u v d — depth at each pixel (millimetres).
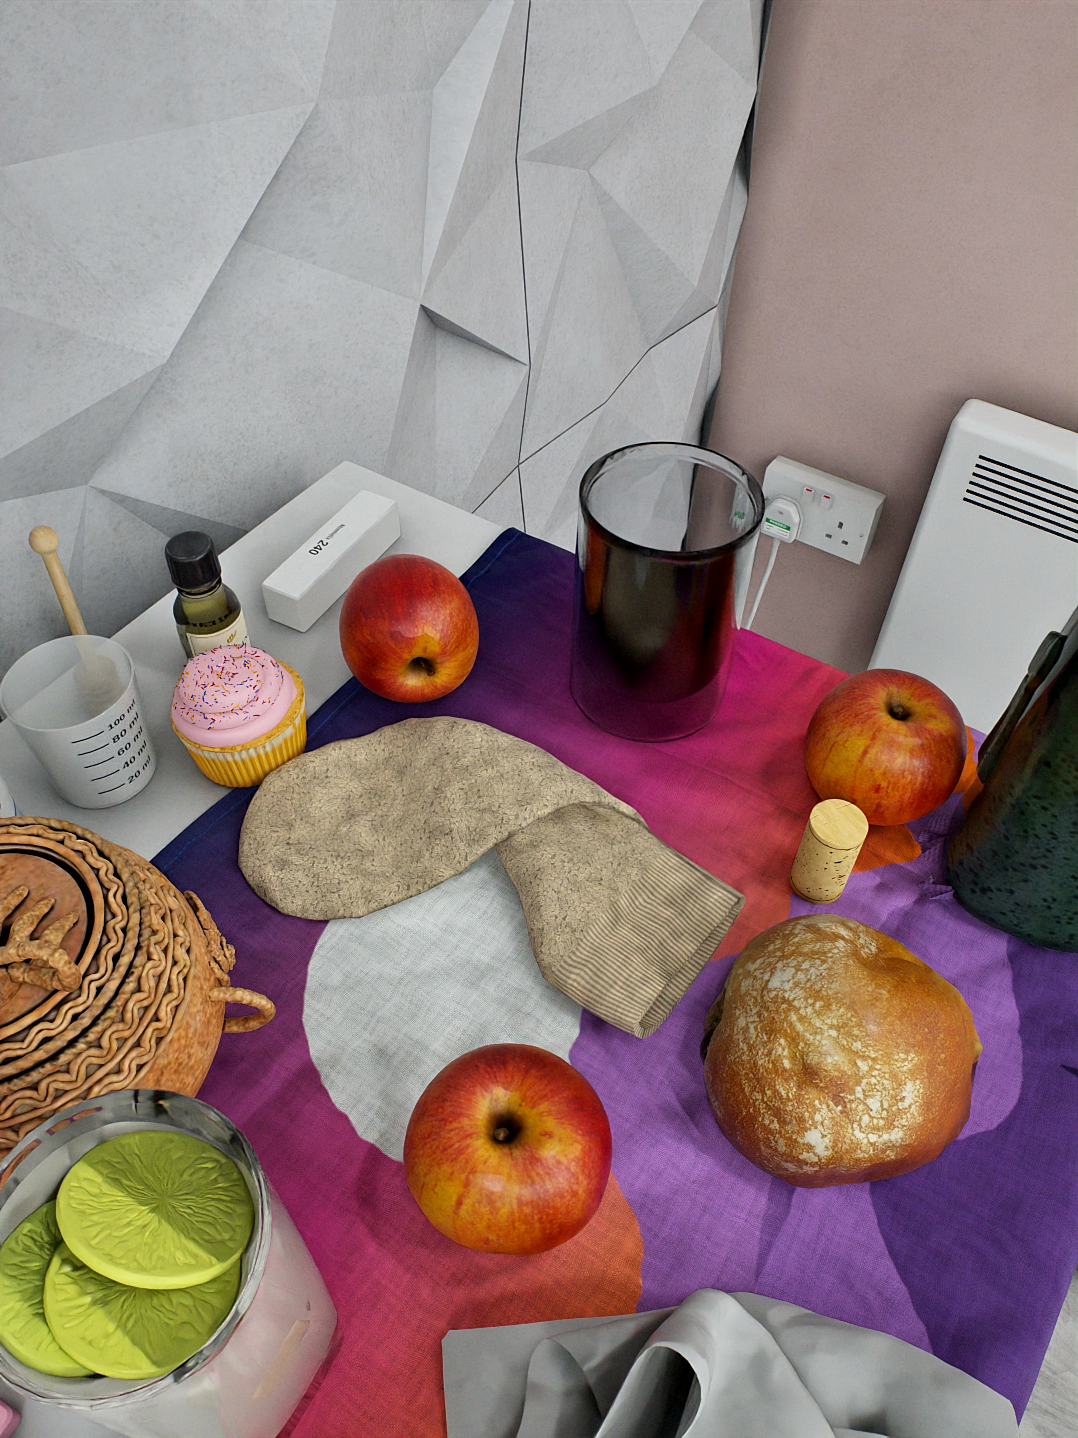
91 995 320
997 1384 340
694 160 1004
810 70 1040
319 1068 412
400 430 788
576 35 762
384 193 652
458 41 680
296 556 576
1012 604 1204
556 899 437
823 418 1286
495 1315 356
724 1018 391
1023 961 448
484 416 898
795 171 1114
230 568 607
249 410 659
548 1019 427
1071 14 889
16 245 477
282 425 685
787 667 556
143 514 634
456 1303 358
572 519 1163
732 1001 392
